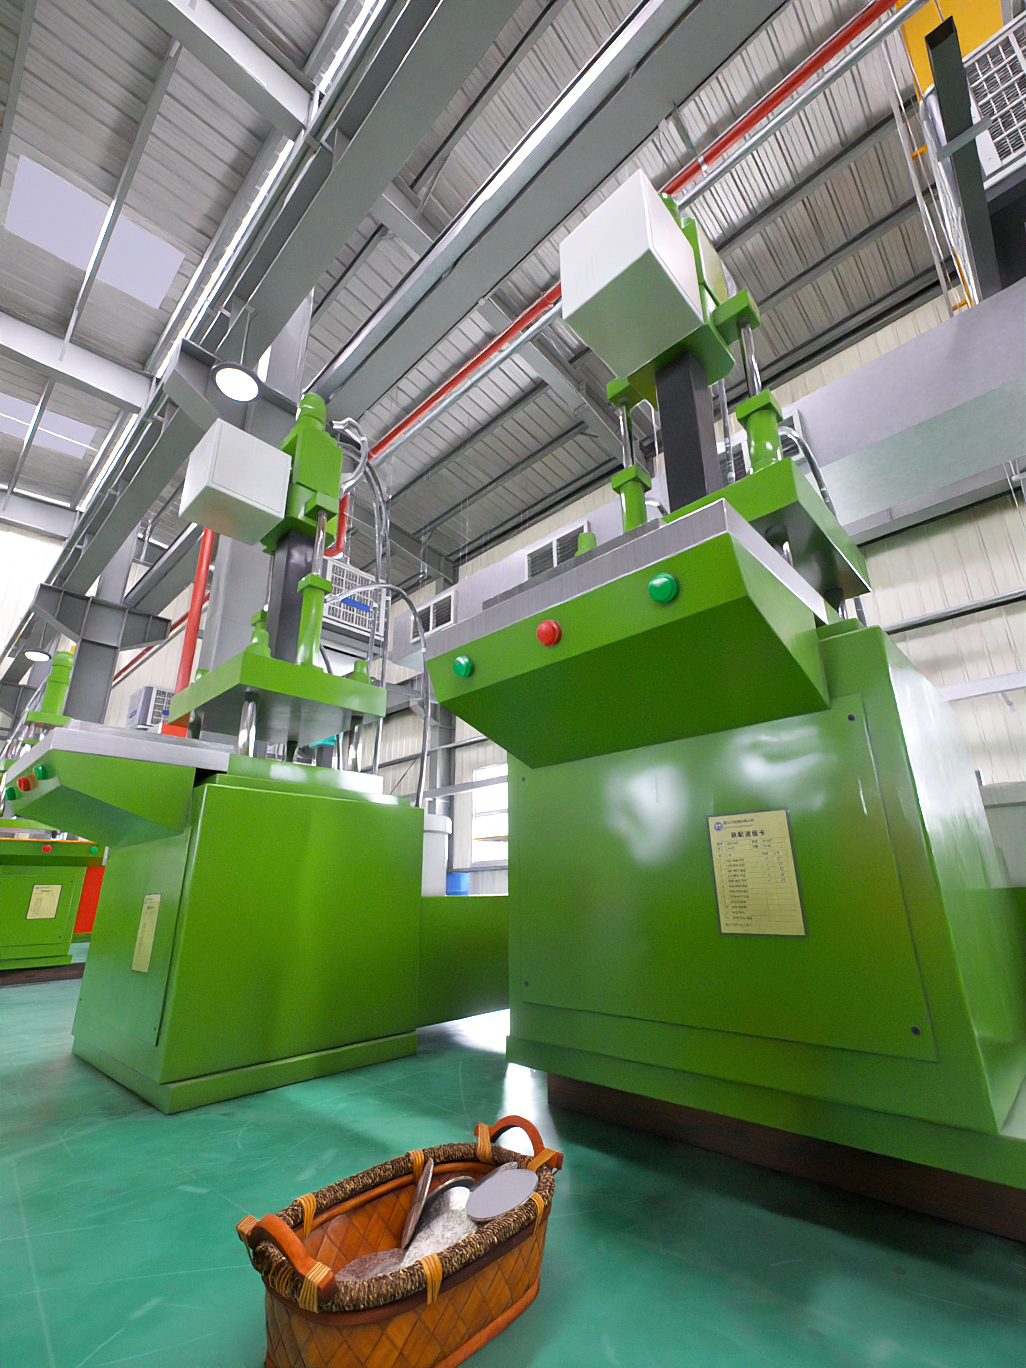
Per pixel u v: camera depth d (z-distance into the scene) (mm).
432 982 2158
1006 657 6302
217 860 1699
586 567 1058
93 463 11468
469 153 6748
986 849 1364
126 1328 738
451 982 2218
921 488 3444
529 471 11159
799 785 1064
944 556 6909
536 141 3314
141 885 1898
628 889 1254
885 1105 886
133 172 6738
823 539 1433
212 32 5410
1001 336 2799
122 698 12658
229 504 2379
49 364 8460
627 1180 1089
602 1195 1037
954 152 2491
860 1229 925
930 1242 890
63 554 7434
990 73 2904
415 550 12861
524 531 12293
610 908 1274
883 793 977
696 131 6459
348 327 8770
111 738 1666
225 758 1877
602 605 1029
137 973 1745
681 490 1794
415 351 4511
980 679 5894
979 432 3031
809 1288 790
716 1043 1070
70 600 7973
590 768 1394
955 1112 832
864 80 6026
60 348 8614
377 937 2007
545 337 8467
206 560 4201
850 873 978
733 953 1078
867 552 7507
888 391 3103
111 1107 1526
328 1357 603
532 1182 796
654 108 3149
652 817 1252
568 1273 826
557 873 1392
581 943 1304
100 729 1767
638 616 990
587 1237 911
